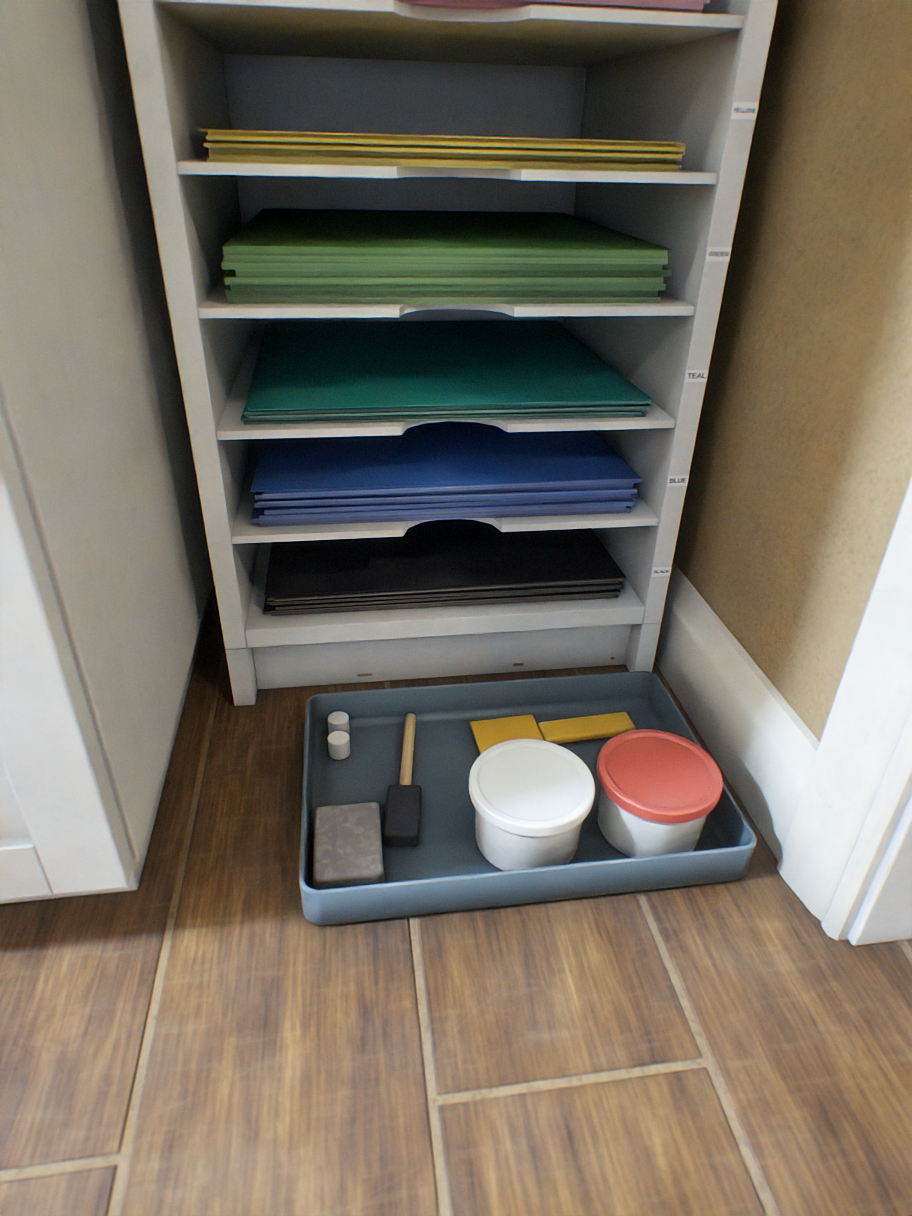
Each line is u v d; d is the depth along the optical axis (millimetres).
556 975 464
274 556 704
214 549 595
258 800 581
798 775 513
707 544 650
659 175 507
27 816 399
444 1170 376
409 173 502
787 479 526
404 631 659
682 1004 452
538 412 594
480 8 467
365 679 707
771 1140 390
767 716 555
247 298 524
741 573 596
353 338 758
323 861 501
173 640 571
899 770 418
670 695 702
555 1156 382
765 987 461
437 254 526
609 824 538
